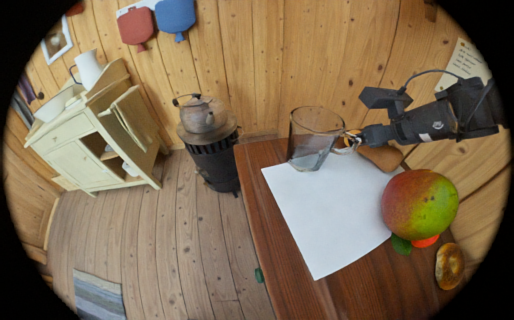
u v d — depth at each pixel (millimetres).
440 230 71
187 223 775
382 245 153
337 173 252
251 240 714
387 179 235
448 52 79
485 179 73
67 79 417
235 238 722
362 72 325
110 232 667
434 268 93
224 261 630
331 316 93
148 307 371
